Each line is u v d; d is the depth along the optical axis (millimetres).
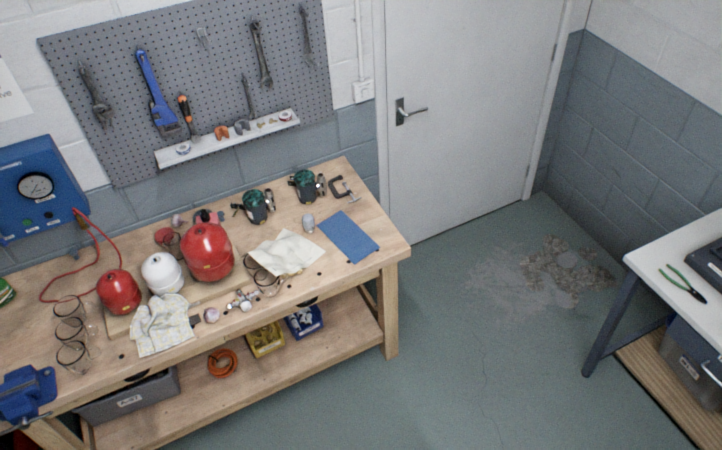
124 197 2166
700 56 2242
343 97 2338
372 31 2187
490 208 3425
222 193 2376
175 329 1916
